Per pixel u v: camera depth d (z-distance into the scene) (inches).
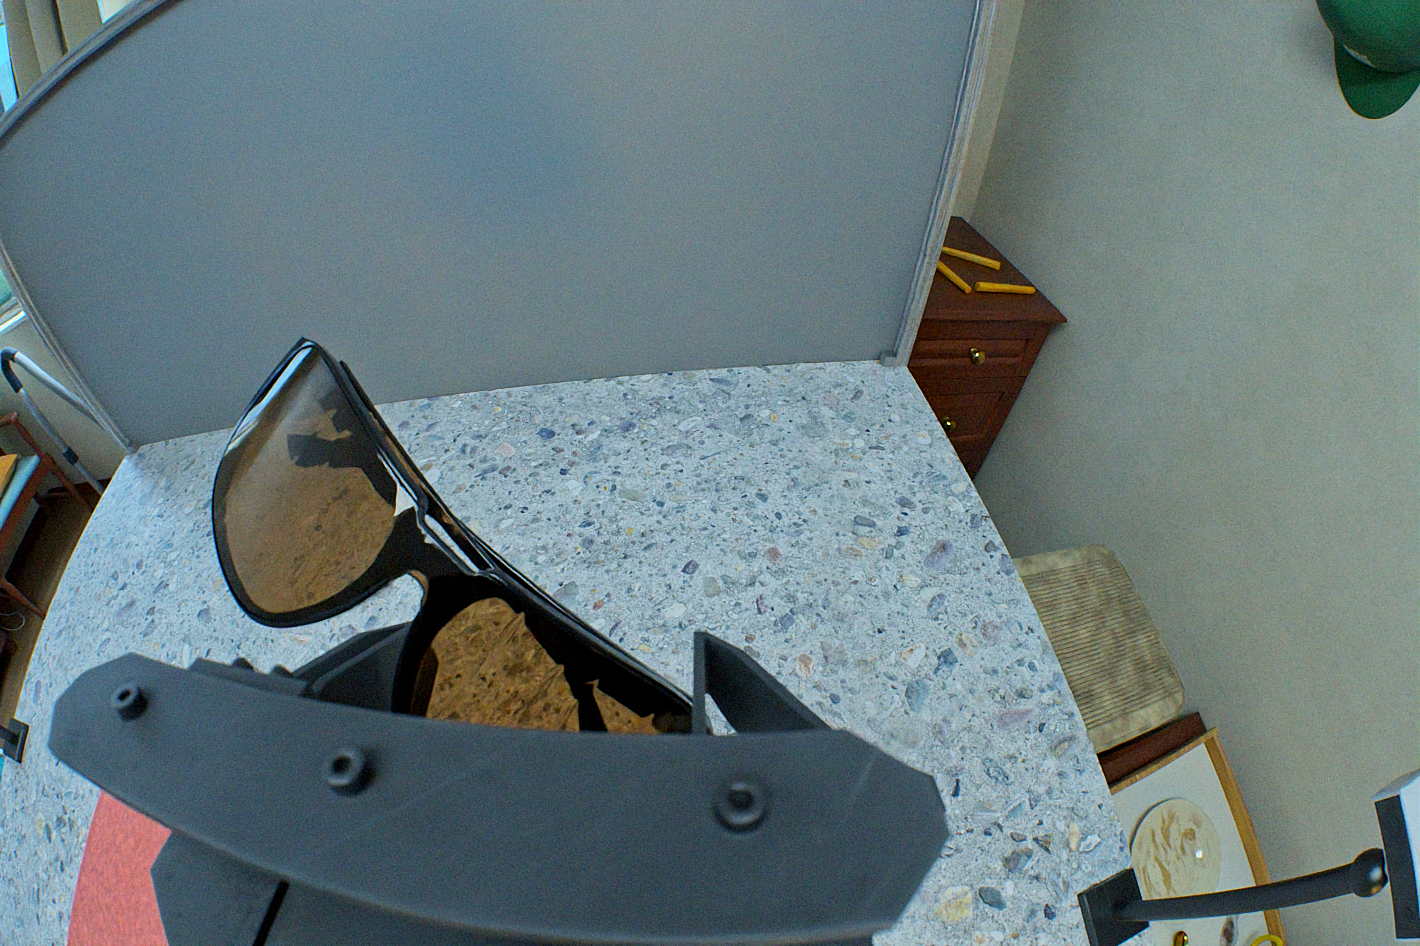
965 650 18.22
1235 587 24.40
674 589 19.78
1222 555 25.54
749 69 17.28
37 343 34.28
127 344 18.56
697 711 3.02
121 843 9.24
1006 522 51.36
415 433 24.94
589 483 23.10
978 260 41.96
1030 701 16.77
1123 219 30.72
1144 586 32.65
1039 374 43.94
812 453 24.69
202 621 16.79
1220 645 25.27
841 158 20.57
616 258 22.84
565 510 22.07
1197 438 27.34
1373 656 14.09
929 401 44.17
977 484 56.66
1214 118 20.47
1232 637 24.34
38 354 35.38
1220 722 24.40
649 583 19.91
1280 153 16.85
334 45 12.99
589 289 23.81
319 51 12.93
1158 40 22.11
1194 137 22.50
